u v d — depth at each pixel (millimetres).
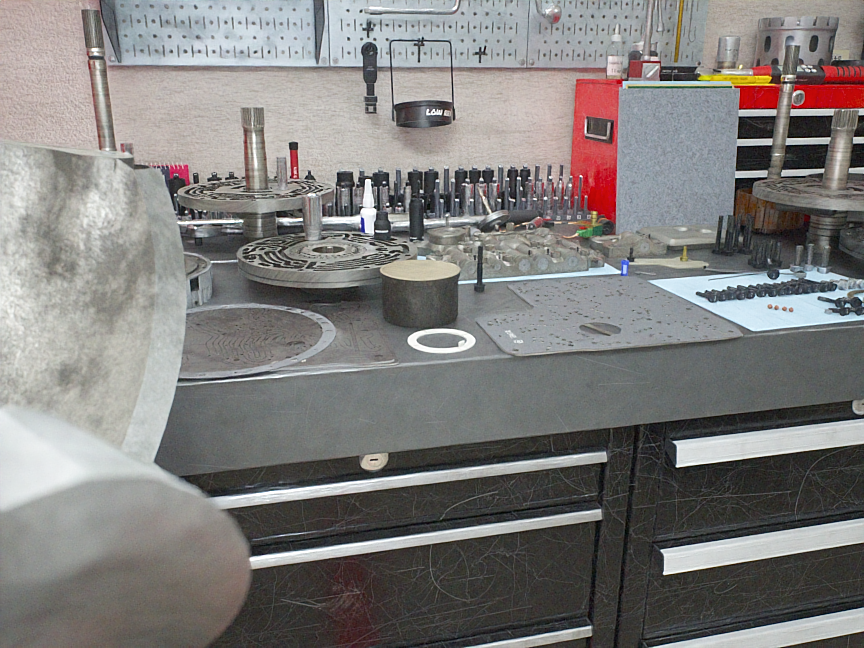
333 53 1473
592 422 856
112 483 112
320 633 911
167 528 129
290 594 884
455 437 819
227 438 757
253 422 758
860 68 1519
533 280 1089
